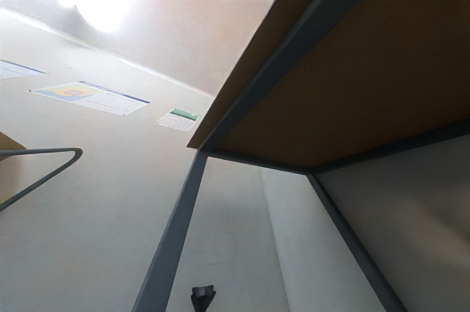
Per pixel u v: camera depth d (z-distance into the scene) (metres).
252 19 1.224
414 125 0.356
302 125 0.343
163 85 1.502
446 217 0.326
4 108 0.567
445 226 0.322
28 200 0.404
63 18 1.184
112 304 0.338
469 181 0.323
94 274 0.359
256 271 0.539
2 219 0.358
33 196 0.415
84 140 0.620
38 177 0.453
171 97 1.368
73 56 1.109
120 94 1.009
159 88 1.398
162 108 1.133
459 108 0.302
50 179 0.463
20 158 0.469
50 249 0.357
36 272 0.323
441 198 0.344
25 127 0.549
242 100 0.224
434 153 0.388
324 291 0.442
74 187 0.476
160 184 0.628
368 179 0.486
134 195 0.544
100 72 1.114
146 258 0.426
